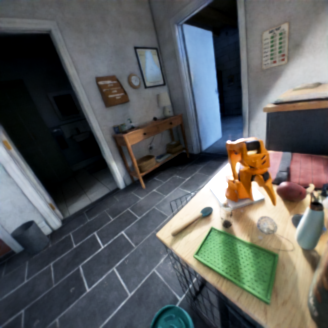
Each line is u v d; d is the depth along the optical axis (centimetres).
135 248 114.0
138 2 183.9
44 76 282.2
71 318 78.7
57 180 296.8
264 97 152.1
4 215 128.2
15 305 90.6
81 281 98.4
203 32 221.2
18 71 254.6
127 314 75.8
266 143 87.3
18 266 121.5
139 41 194.5
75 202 206.0
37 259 124.8
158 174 225.5
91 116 167.7
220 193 58.9
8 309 88.8
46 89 288.0
